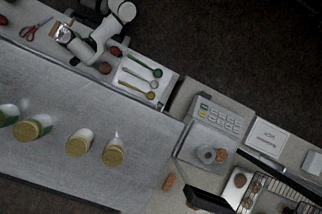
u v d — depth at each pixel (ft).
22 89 2.136
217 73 6.959
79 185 2.372
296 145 4.858
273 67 7.344
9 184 6.112
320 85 7.828
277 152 4.468
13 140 2.179
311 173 4.820
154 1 6.276
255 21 6.996
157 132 2.476
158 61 6.523
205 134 3.454
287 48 7.360
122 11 2.432
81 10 5.415
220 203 2.396
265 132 4.347
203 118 3.502
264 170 3.302
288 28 7.270
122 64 3.848
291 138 4.806
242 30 6.945
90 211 6.690
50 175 2.296
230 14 6.794
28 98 2.158
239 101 7.248
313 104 7.872
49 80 2.175
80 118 2.284
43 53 3.581
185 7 6.480
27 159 2.229
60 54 3.635
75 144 1.928
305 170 4.844
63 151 2.292
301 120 7.855
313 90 7.794
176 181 3.942
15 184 6.144
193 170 3.983
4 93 2.109
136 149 2.451
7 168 2.201
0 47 2.052
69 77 2.210
